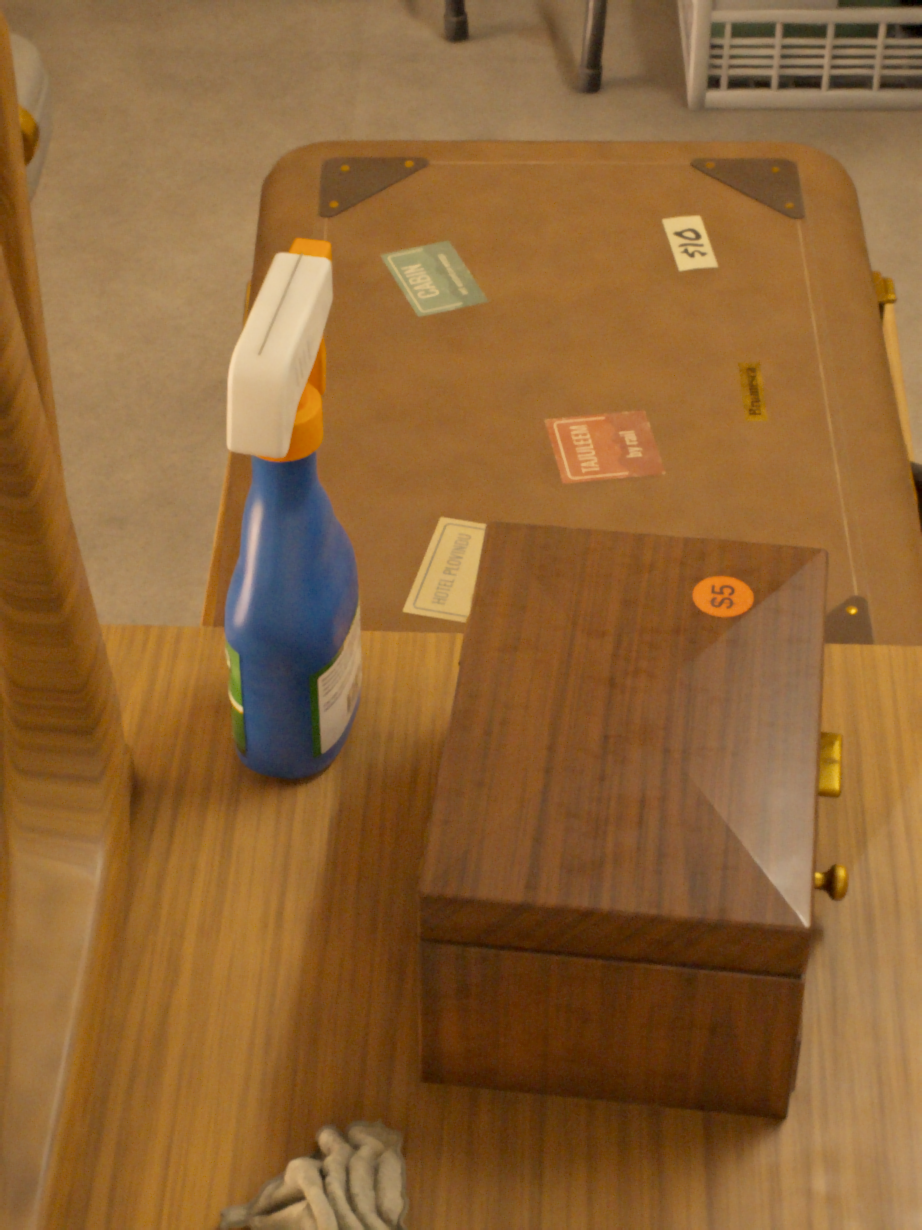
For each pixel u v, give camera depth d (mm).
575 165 1855
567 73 3261
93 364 2826
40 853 942
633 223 1802
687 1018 1016
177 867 1149
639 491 1593
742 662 1080
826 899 1135
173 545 2610
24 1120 903
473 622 1097
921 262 2964
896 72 3165
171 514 2644
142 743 1204
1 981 884
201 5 3384
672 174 1846
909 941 1117
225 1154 1038
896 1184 1027
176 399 2782
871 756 1198
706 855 1002
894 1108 1054
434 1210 1018
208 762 1195
